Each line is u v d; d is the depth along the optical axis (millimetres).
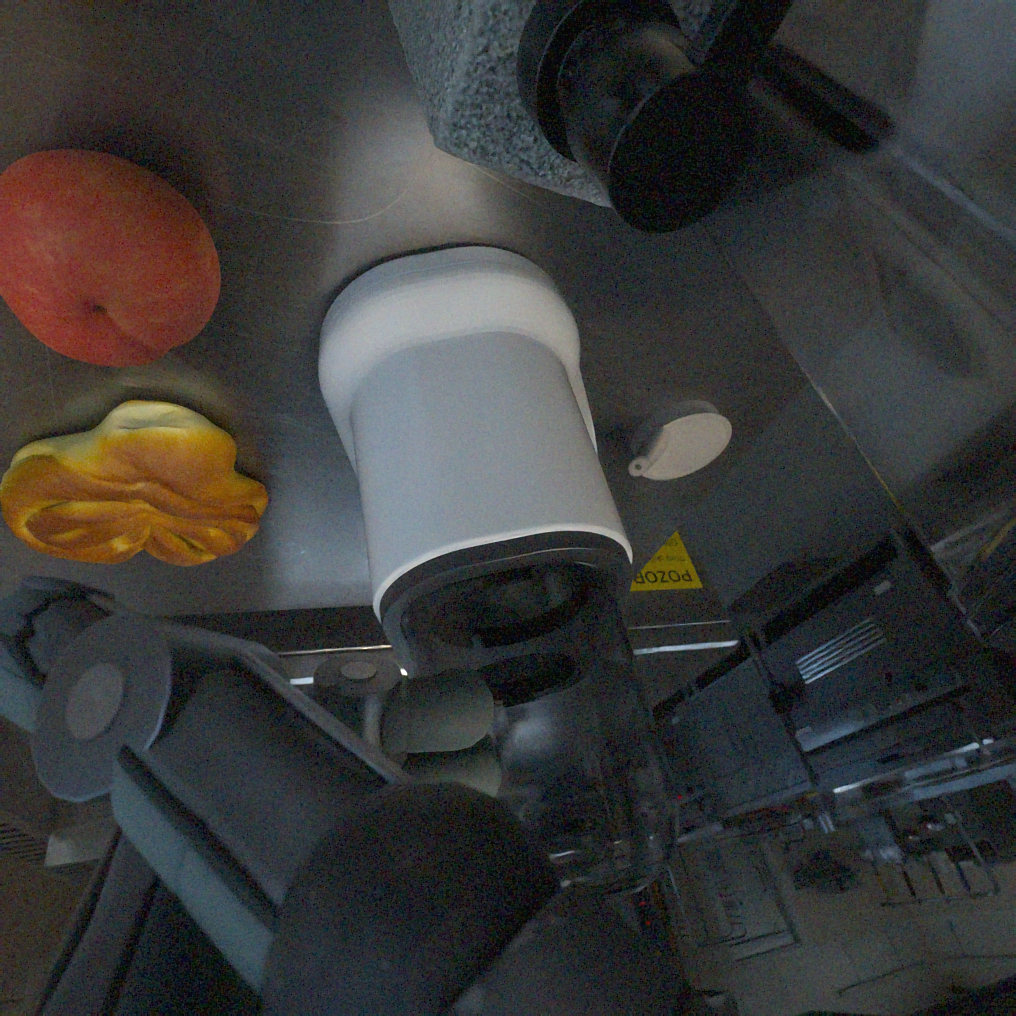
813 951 6888
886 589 2754
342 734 62
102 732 62
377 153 271
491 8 134
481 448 250
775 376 451
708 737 3885
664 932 6599
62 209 210
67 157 219
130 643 66
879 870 7687
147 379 346
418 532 233
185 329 250
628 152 108
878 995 6786
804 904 7180
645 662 785
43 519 360
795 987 6613
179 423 352
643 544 632
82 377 336
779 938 8566
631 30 113
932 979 7046
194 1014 56
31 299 223
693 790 4026
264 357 349
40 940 1403
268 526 481
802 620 3662
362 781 58
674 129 106
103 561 397
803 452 2109
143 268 225
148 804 56
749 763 3542
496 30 137
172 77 234
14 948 1269
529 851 50
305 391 375
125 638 66
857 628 2894
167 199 233
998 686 2307
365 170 276
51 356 322
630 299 366
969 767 2550
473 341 287
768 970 6645
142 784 57
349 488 462
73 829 778
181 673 63
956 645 2451
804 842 7651
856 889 7457
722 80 102
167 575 510
